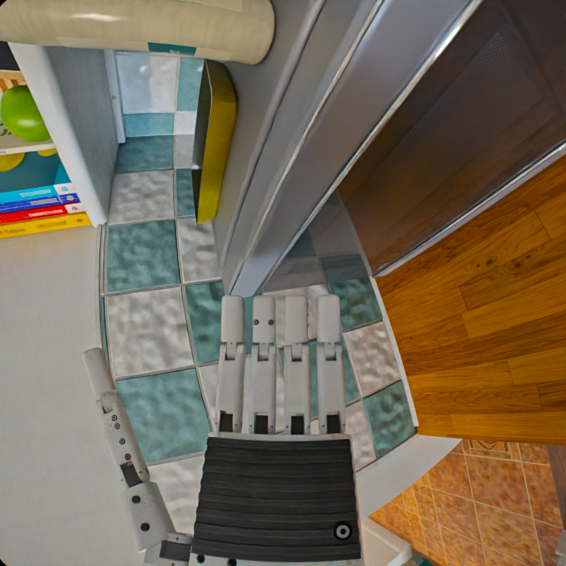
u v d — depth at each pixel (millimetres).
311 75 73
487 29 50
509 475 777
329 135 90
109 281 266
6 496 137
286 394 134
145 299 277
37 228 240
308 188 122
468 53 59
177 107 336
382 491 286
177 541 74
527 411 186
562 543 488
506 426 206
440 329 299
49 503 152
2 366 182
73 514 158
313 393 308
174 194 346
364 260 297
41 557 127
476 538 870
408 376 356
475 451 963
